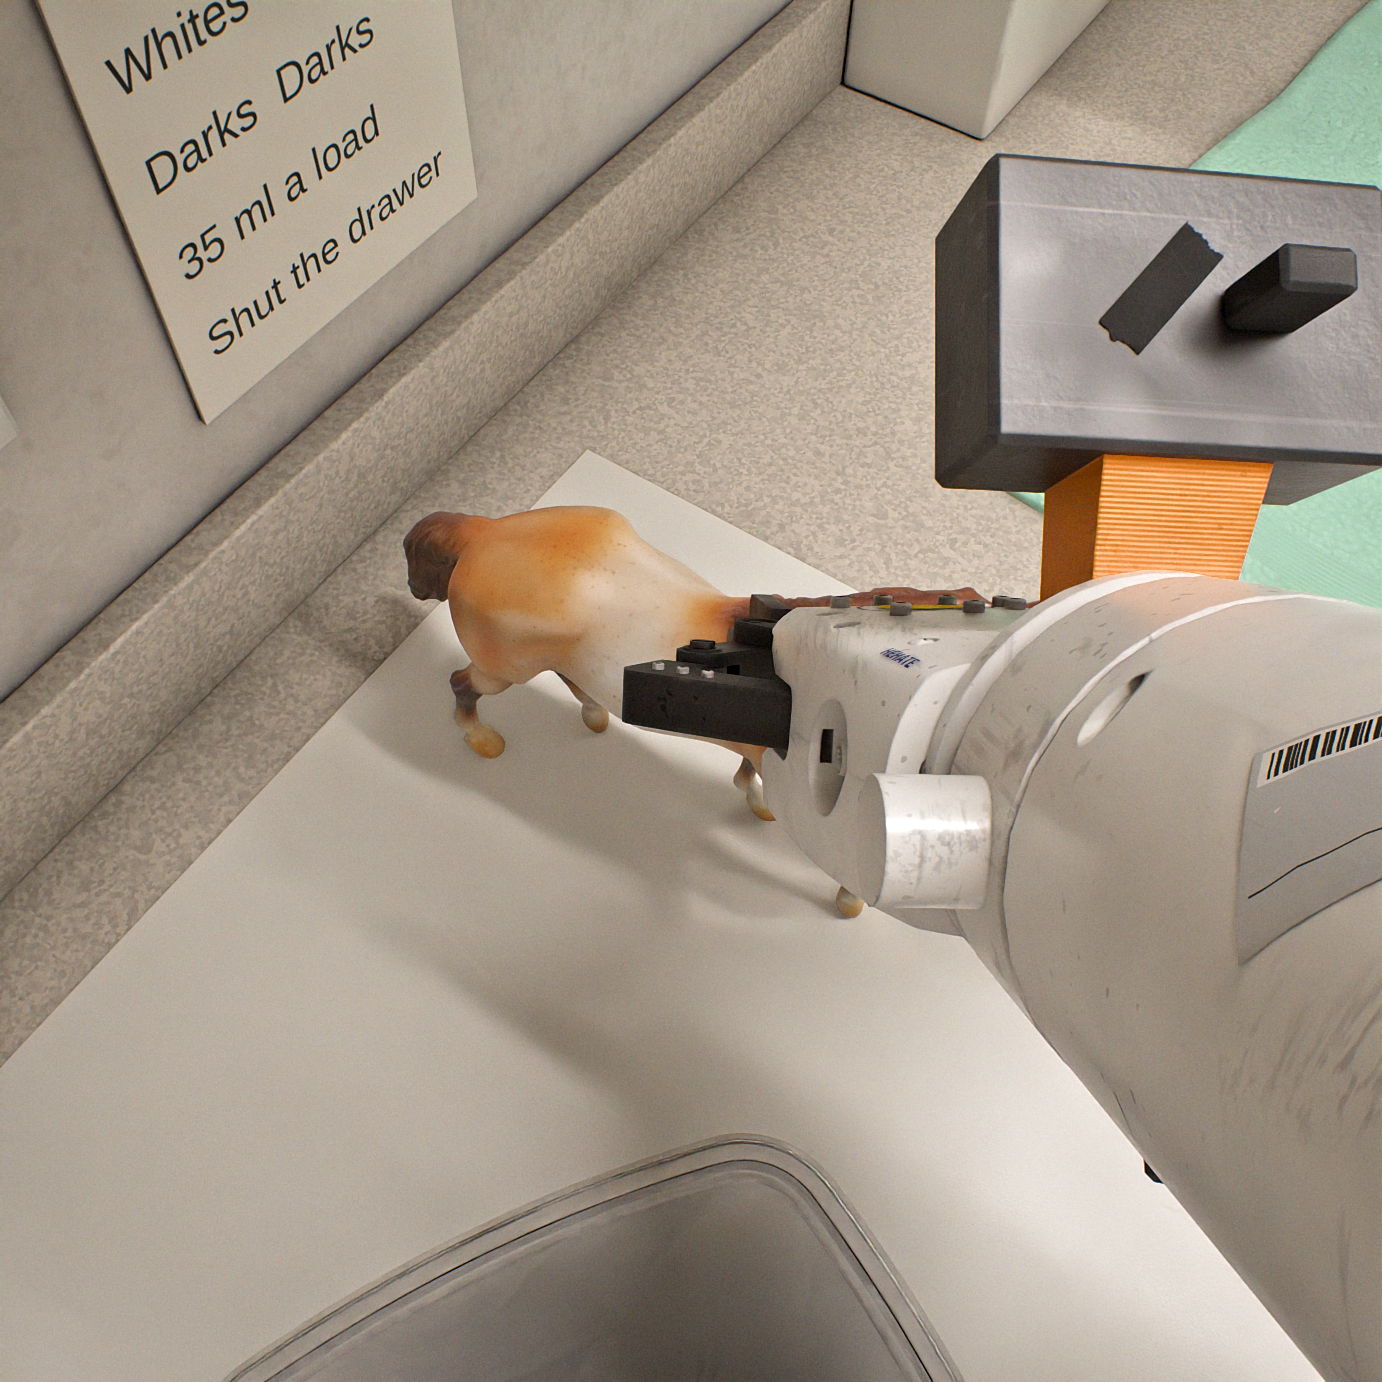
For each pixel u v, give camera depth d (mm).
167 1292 399
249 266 441
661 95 614
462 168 512
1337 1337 100
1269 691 139
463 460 581
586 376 609
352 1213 413
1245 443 203
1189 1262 409
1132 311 202
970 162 697
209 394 455
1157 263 203
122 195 383
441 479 575
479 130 514
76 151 366
